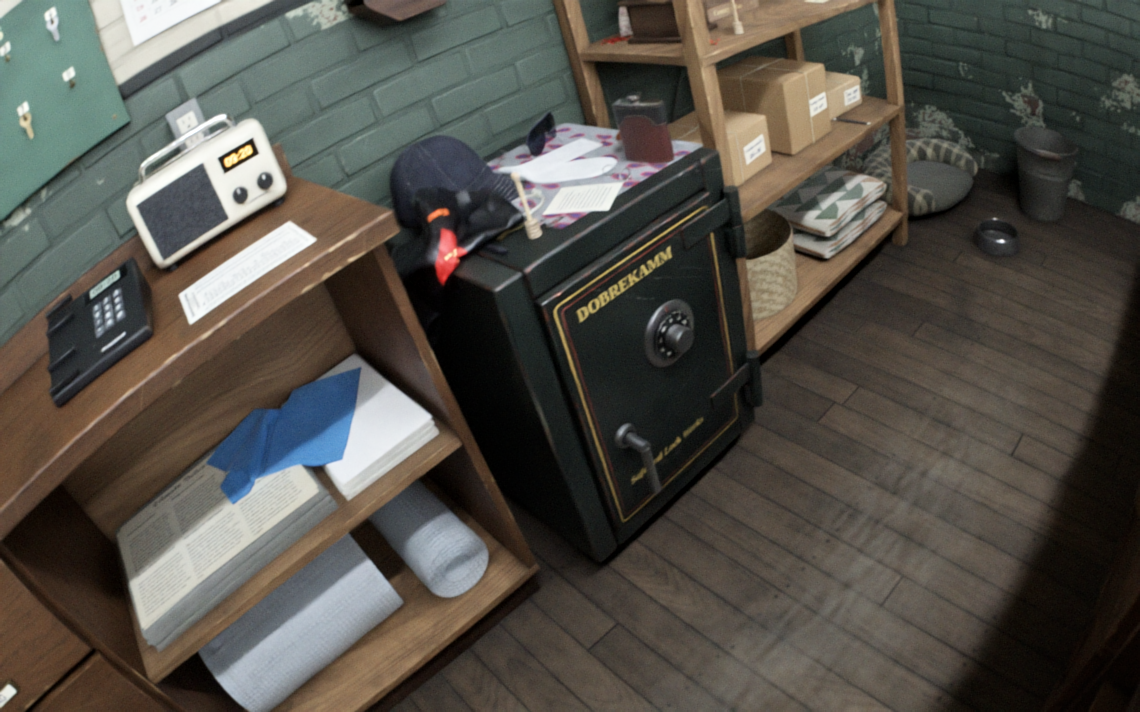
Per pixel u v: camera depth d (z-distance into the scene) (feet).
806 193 6.292
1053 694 2.589
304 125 3.709
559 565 4.835
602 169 3.728
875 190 6.218
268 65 3.379
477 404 4.362
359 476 3.453
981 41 6.562
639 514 4.533
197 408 3.834
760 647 3.964
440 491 5.161
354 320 4.034
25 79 2.255
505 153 4.346
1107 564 3.490
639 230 3.599
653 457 4.324
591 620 4.423
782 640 3.958
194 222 3.026
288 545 3.290
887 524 4.375
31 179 2.544
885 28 5.273
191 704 3.076
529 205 3.706
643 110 3.544
